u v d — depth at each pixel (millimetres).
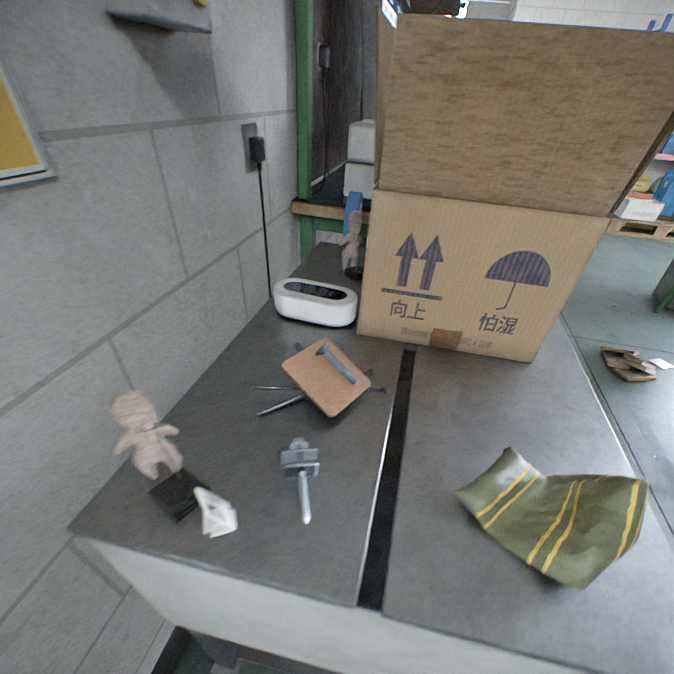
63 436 422
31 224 339
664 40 306
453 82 355
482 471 400
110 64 383
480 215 446
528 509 360
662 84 326
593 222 427
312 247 1055
